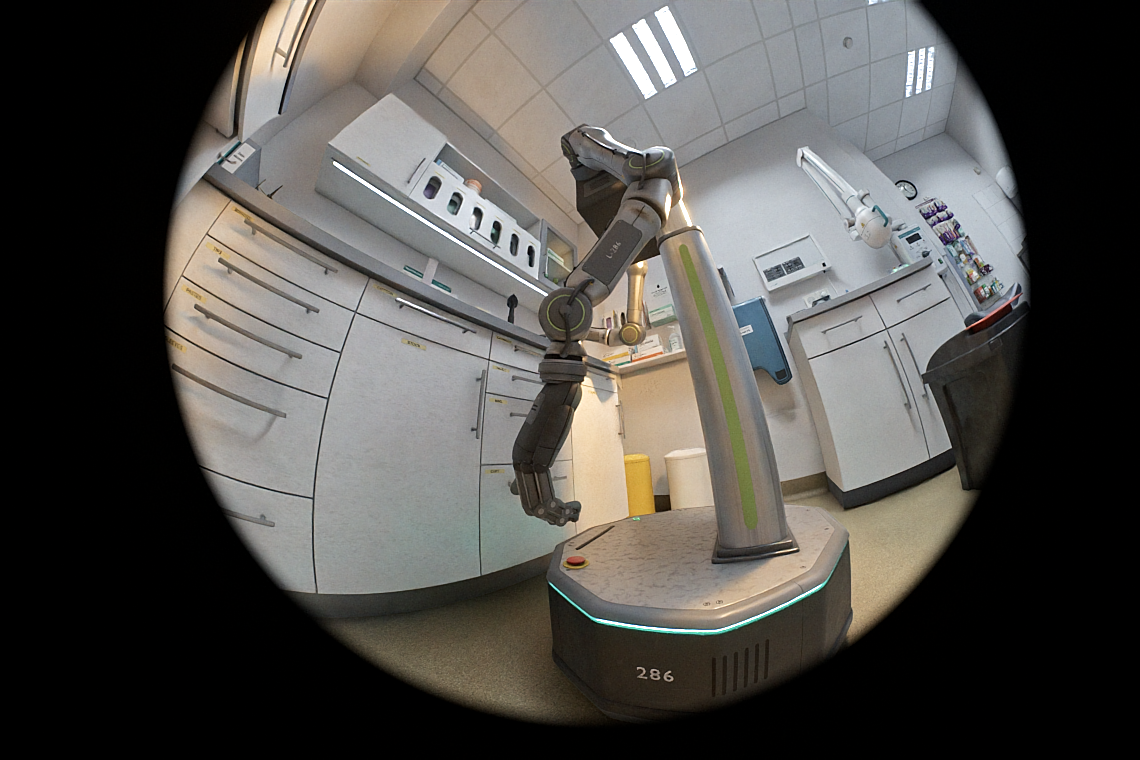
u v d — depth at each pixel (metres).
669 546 0.379
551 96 1.864
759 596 0.166
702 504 1.050
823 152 1.617
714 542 0.355
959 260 1.252
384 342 0.548
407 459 0.483
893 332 0.746
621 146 0.553
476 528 0.529
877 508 0.496
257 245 0.320
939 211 1.480
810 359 0.957
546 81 1.756
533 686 0.162
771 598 0.156
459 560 0.445
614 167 0.551
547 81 1.757
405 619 0.267
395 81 1.215
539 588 0.543
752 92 1.810
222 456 0.148
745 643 0.123
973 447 0.246
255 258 0.314
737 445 0.363
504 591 0.505
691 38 1.481
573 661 0.181
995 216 0.970
